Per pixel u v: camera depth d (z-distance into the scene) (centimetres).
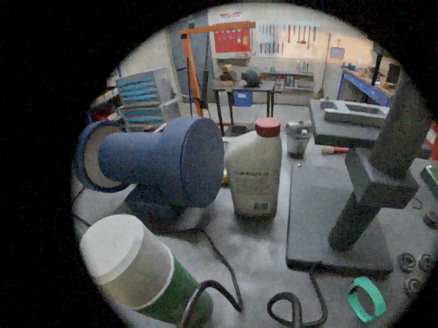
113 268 8.9
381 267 26.4
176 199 27.5
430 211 35.4
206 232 34.8
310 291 26.8
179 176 24.2
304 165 48.2
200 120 26.9
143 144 28.3
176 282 14.5
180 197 26.8
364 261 27.4
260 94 383.6
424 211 38.3
